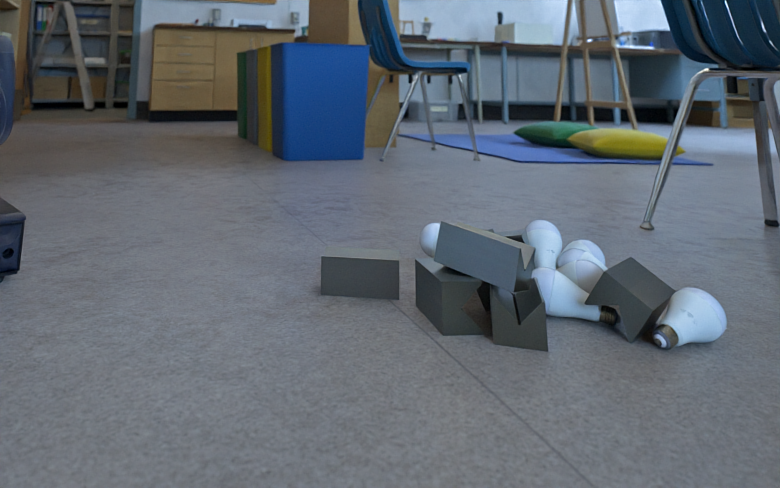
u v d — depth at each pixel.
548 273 1.090
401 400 0.794
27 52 7.149
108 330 0.996
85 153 3.268
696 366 0.942
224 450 0.689
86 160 2.990
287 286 1.195
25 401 0.797
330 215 1.812
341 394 0.804
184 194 2.114
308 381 0.834
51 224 1.698
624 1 7.573
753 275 1.415
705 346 1.014
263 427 0.731
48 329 1.006
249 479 0.644
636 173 2.944
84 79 7.430
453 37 6.963
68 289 1.185
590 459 0.700
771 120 1.947
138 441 0.707
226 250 1.434
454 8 7.003
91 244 1.492
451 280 1.004
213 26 5.707
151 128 4.904
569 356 0.941
